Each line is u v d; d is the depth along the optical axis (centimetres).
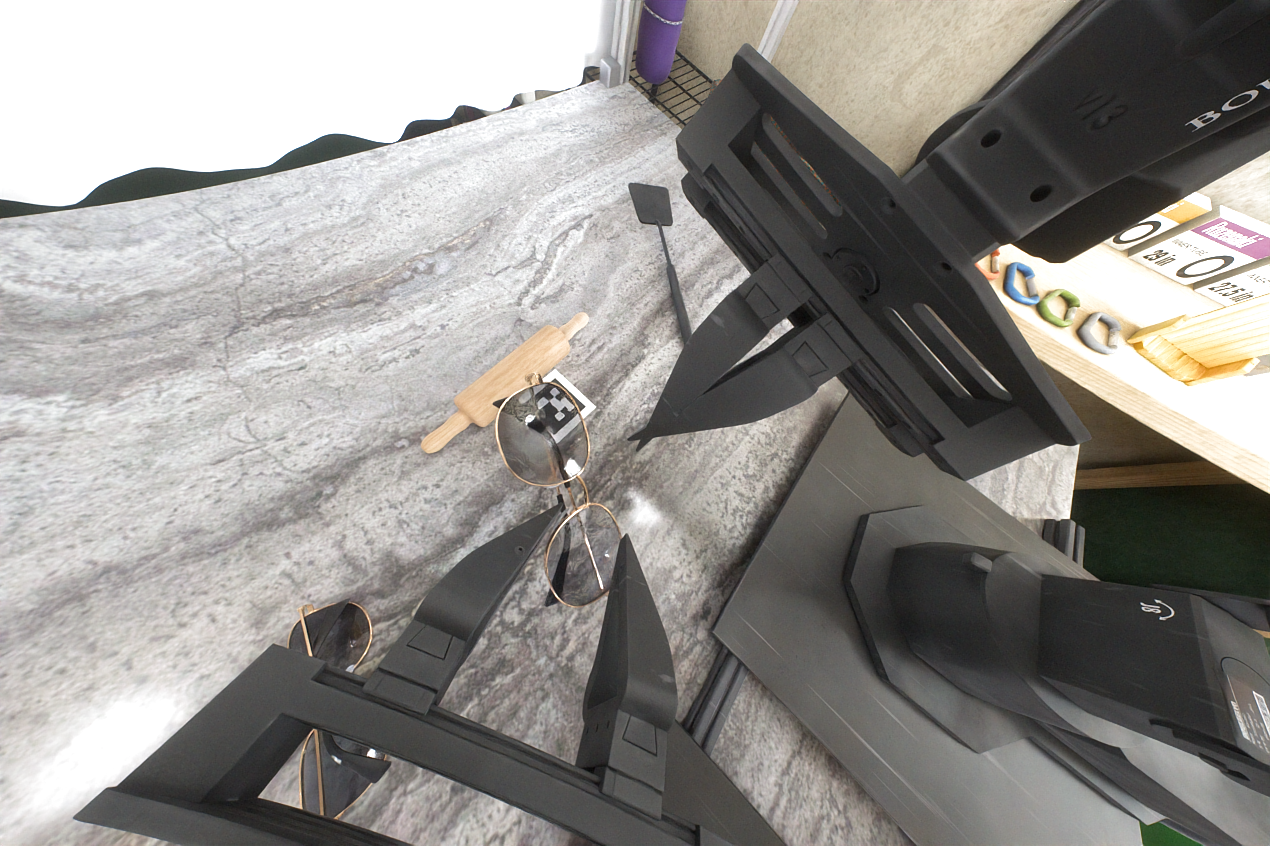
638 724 10.2
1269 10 5.0
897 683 29.8
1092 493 107.5
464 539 28.9
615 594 15.2
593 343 39.6
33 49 28.8
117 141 33.0
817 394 45.1
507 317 38.1
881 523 35.6
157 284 31.1
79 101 30.9
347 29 35.4
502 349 36.5
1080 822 30.4
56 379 27.2
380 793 22.9
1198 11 5.4
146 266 31.4
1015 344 8.1
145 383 28.2
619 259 45.7
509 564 12.1
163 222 33.2
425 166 43.4
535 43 50.2
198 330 30.4
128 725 22.0
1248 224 64.3
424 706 8.9
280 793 22.1
